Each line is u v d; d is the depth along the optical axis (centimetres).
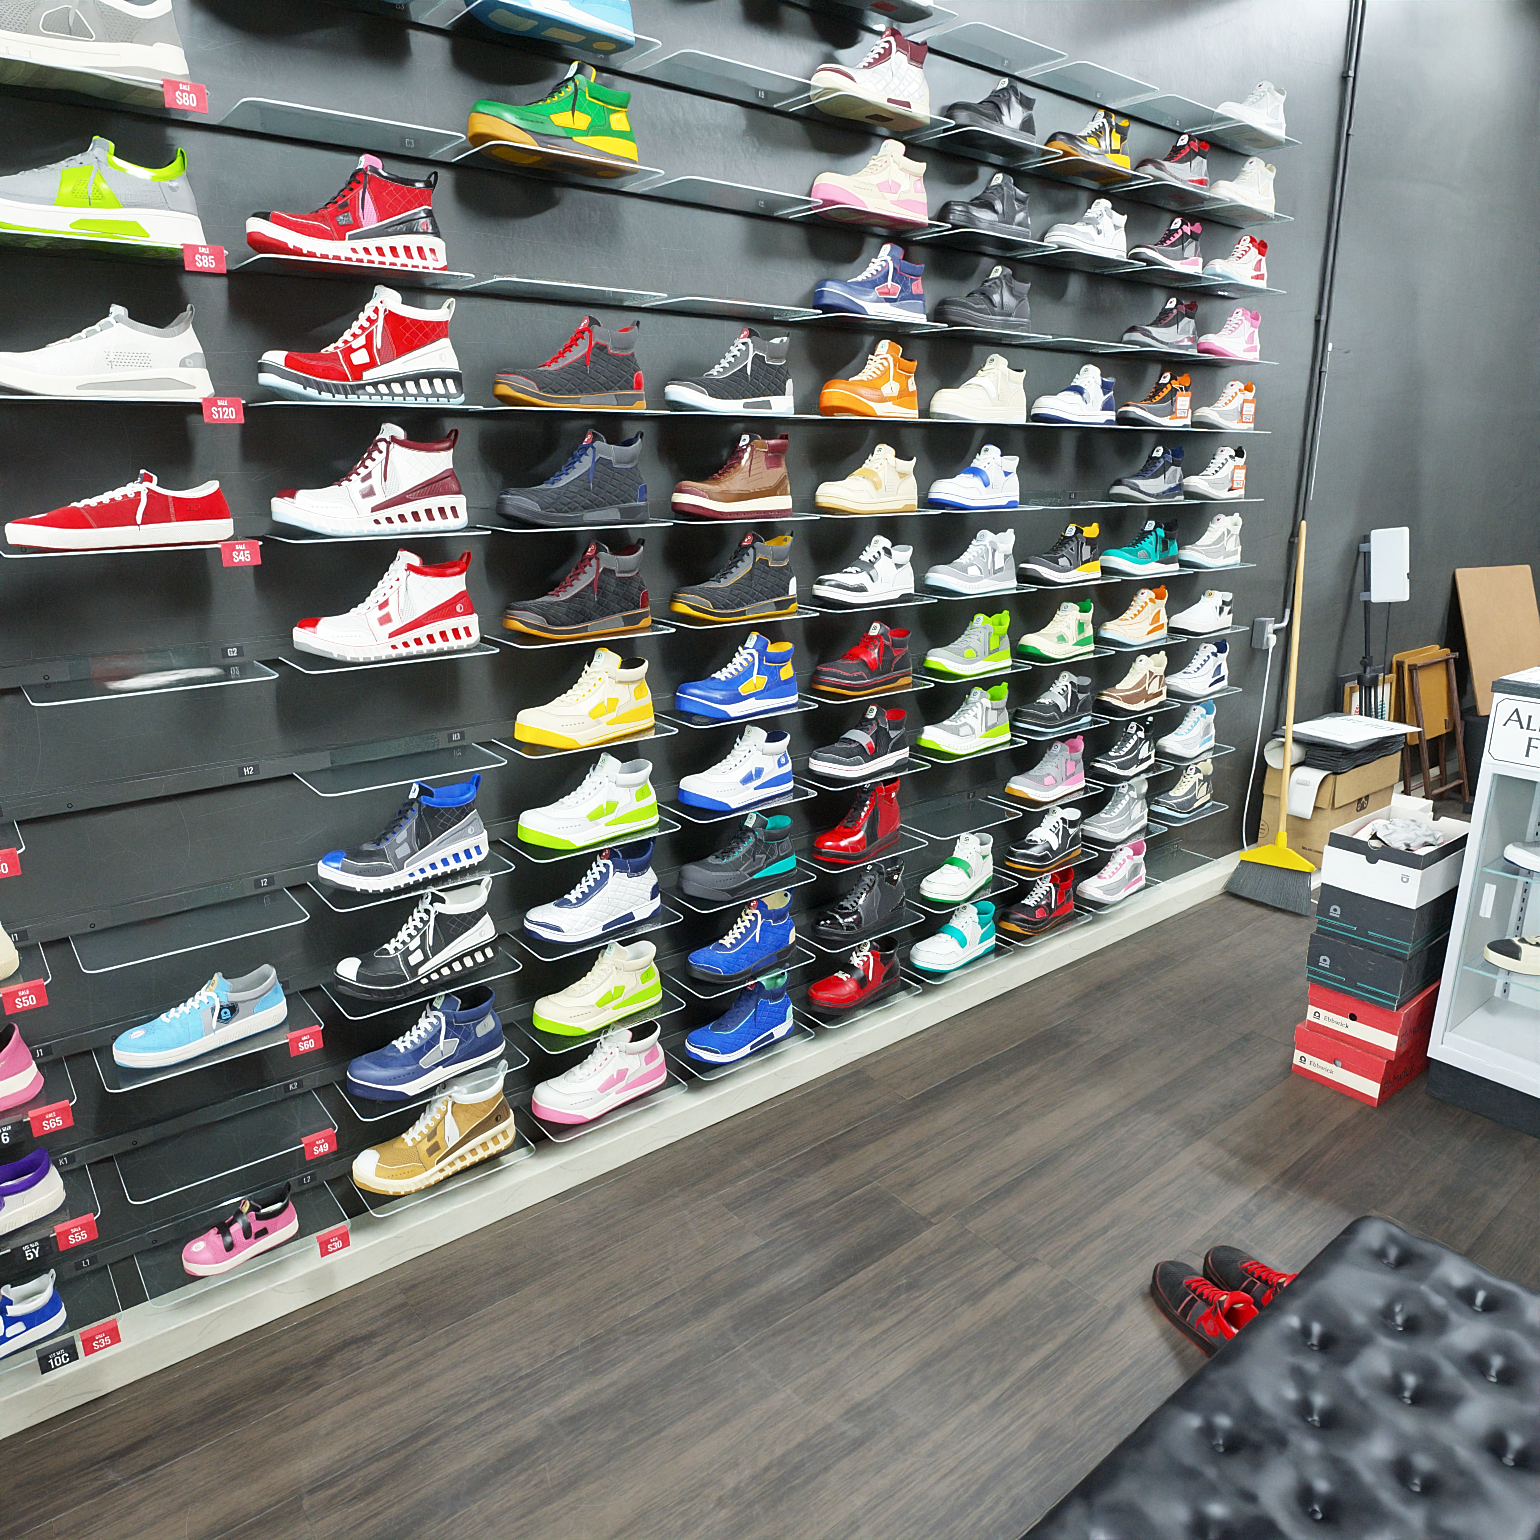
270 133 164.6
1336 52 344.1
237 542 158.6
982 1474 167.0
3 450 153.5
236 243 166.2
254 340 170.7
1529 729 234.1
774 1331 195.4
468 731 206.3
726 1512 161.0
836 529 254.8
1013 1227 222.0
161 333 152.5
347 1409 178.7
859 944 279.8
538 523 191.6
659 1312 199.9
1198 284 310.2
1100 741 341.6
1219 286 311.6
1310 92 339.5
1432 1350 133.1
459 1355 190.0
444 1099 208.6
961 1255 214.1
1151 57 288.9
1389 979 253.4
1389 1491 114.8
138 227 146.6
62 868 169.6
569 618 199.3
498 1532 157.8
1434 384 439.0
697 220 214.9
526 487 204.6
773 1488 164.9
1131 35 282.1
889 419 233.6
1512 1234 217.8
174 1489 164.0
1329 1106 262.7
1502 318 468.5
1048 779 305.0
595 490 198.0
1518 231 460.7
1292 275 354.9
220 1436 173.3
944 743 272.6
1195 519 348.9
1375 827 263.0
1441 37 384.8
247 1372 185.9
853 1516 160.3
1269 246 342.9
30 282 151.3
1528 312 485.4
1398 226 393.1
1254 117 297.6
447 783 207.4
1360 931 258.2
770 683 233.0
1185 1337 193.2
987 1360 188.7
